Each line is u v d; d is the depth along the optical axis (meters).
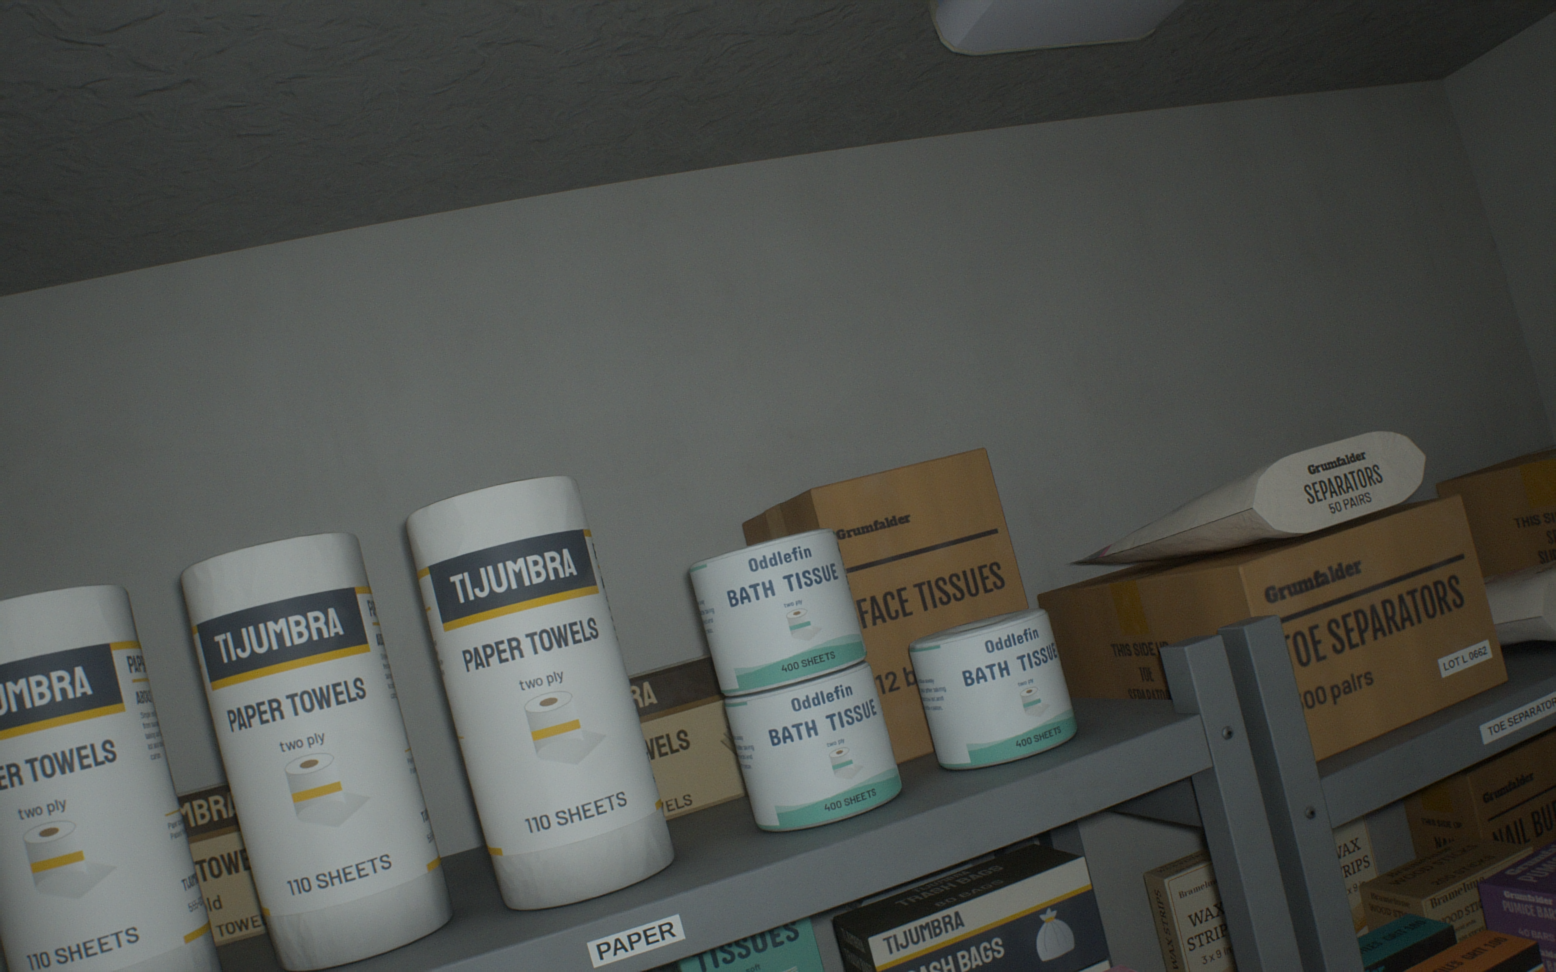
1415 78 1.577
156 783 0.725
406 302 1.173
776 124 1.206
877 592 0.987
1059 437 1.355
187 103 0.836
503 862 0.771
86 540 1.060
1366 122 1.557
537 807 0.756
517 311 1.203
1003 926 0.979
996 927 0.977
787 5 0.953
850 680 0.822
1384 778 0.867
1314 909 0.834
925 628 0.996
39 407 1.063
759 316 1.274
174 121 0.855
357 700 0.761
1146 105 1.432
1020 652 0.854
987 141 1.381
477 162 1.098
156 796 0.722
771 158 1.300
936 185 1.354
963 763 0.864
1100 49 1.214
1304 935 0.849
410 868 0.759
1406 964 0.997
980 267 1.356
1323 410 1.468
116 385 1.085
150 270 1.107
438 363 1.174
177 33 0.745
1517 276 1.577
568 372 1.210
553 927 0.702
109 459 1.075
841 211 1.317
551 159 1.140
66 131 0.820
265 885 0.739
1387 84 1.576
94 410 1.077
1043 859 1.035
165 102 0.825
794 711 0.807
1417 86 1.596
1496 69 1.525
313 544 0.763
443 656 0.786
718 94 1.095
